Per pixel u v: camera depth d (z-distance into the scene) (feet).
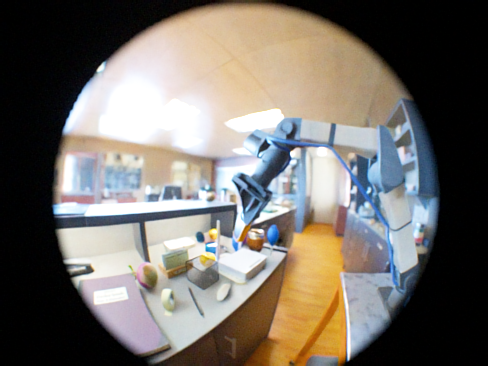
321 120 6.651
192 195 18.195
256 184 1.065
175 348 0.418
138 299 0.687
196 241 2.447
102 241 1.156
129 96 3.863
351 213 6.046
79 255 0.767
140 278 0.855
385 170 0.543
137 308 0.589
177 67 3.110
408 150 1.537
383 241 1.842
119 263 1.135
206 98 5.515
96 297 0.430
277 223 5.358
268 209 5.622
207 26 1.596
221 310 0.899
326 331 2.131
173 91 4.549
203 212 2.080
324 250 8.056
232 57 2.999
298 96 4.927
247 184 1.119
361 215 4.266
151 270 0.974
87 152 6.114
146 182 12.914
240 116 7.524
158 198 13.133
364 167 5.008
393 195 0.535
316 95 4.528
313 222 15.183
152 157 13.199
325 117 6.198
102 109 3.777
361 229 3.828
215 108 6.551
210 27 1.650
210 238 2.692
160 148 13.771
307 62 2.798
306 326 2.534
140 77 2.974
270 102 5.802
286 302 3.781
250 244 2.037
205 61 3.080
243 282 1.352
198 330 0.637
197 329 0.645
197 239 2.343
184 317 0.736
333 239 10.027
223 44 2.384
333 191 14.366
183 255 1.456
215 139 11.855
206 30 1.741
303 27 1.437
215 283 1.291
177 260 1.375
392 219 0.564
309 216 16.027
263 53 2.761
